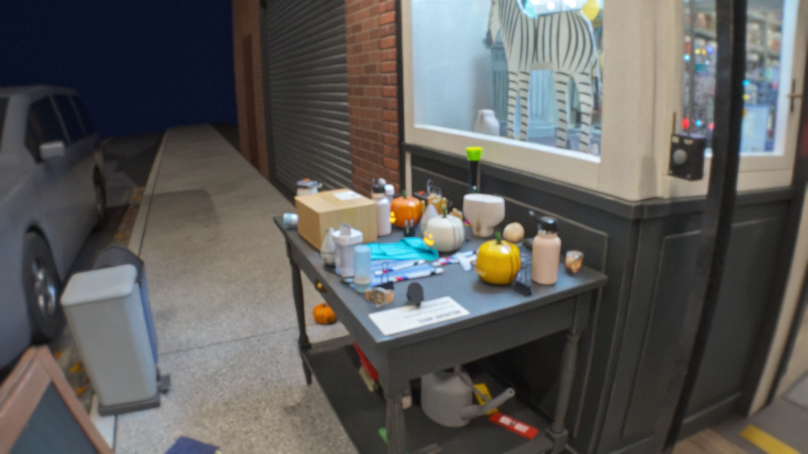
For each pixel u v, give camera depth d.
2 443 0.560
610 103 1.213
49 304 2.700
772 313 1.550
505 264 1.210
